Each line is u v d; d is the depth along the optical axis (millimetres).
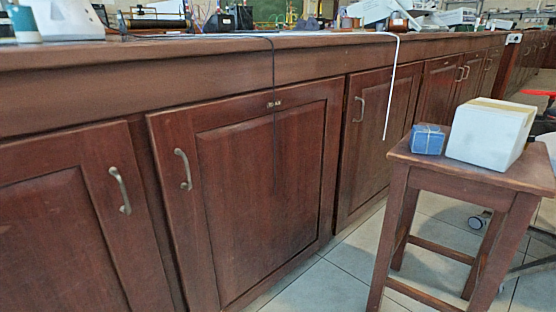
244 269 815
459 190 645
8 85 367
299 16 8815
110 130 457
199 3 6543
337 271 1118
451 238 1284
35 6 531
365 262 1159
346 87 927
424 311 952
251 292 877
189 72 537
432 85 1462
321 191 994
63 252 461
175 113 527
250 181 722
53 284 465
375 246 1244
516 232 598
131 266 558
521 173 583
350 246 1247
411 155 672
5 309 427
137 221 538
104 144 457
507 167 593
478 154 610
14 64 351
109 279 535
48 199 424
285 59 700
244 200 728
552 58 6518
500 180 568
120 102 468
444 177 655
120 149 477
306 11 8992
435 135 656
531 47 3779
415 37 1139
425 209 1494
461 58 1688
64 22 547
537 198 555
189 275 674
